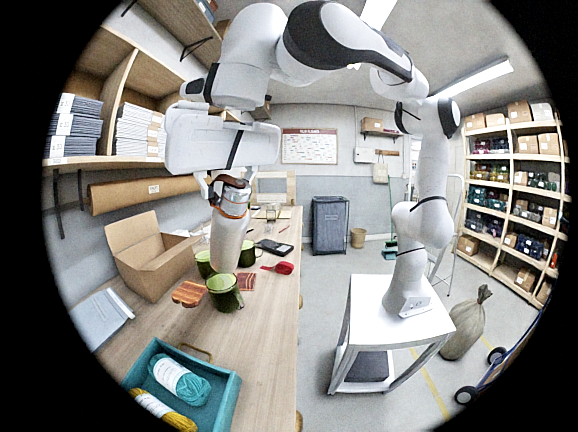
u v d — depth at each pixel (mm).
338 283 1653
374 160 2609
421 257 385
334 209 2270
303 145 2559
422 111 309
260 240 768
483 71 515
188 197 888
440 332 251
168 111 120
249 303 368
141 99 377
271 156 285
